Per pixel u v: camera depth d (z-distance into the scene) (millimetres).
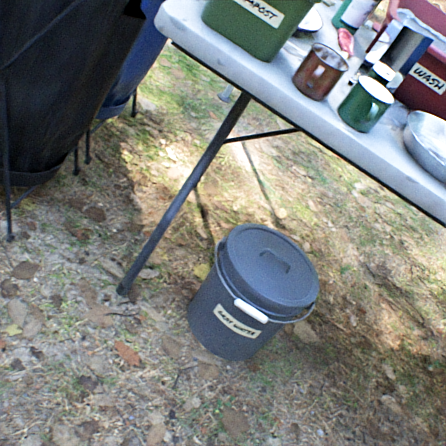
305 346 2019
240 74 1342
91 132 2070
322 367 1991
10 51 1503
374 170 1366
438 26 1813
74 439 1446
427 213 1418
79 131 1723
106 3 1442
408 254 2707
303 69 1357
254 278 1677
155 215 2095
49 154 1757
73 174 2040
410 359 2231
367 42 1812
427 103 1596
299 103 1341
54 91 1542
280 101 1348
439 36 1802
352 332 2178
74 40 1475
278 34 1338
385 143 1404
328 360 2027
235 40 1368
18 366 1501
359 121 1345
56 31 1460
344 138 1350
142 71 2067
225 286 1666
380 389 2051
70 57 1497
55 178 1986
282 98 1343
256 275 1689
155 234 1671
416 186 1359
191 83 2799
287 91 1342
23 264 1703
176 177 2286
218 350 1803
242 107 1573
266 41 1352
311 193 2664
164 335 1773
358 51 1724
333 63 1403
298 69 1372
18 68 1499
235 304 1645
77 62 1508
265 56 1372
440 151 1511
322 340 2075
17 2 1447
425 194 1363
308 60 1347
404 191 1372
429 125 1532
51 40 1470
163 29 1340
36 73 1510
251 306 1649
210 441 1614
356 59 1674
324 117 1345
